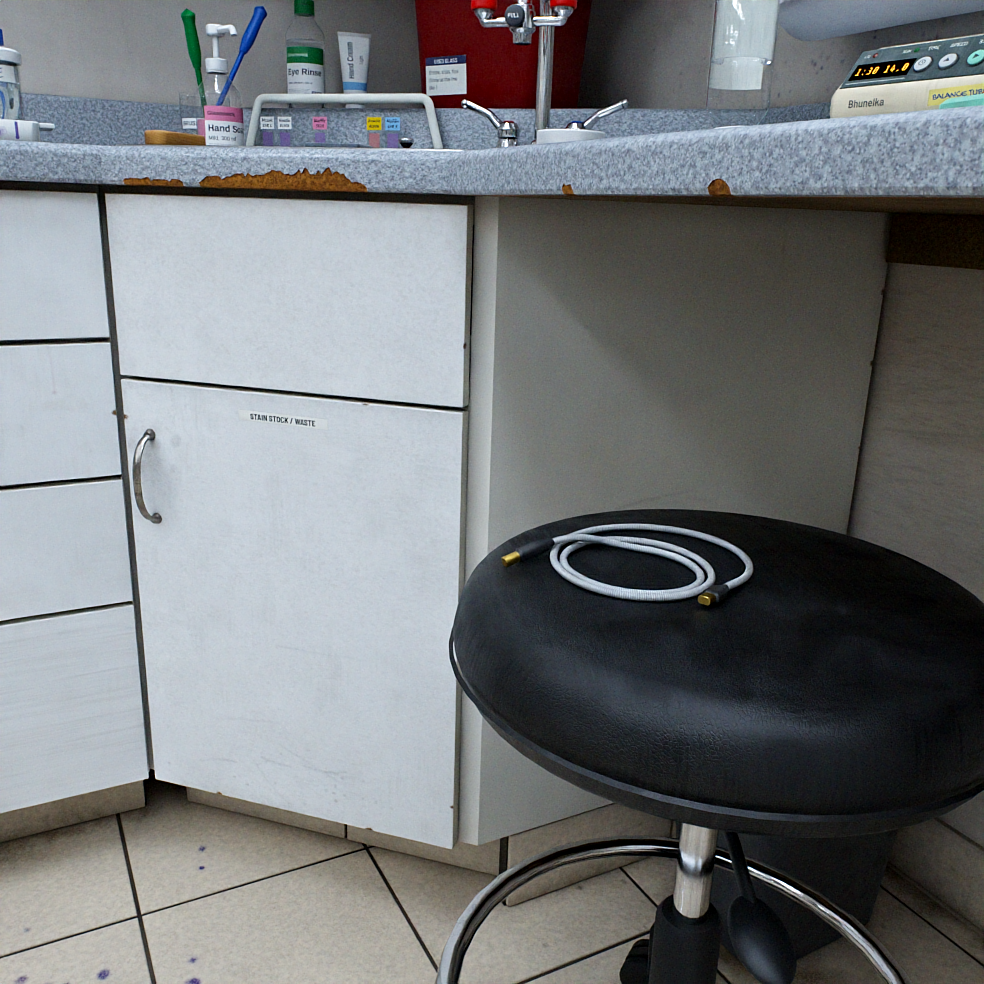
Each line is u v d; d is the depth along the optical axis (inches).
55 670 44.80
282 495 41.50
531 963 43.36
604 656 20.74
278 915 45.75
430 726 42.50
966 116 16.38
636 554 26.57
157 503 43.71
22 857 49.16
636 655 20.71
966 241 42.01
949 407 44.99
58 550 43.34
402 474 39.41
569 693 20.27
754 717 18.87
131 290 40.96
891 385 47.81
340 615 42.32
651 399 42.01
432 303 36.94
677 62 59.57
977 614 23.68
